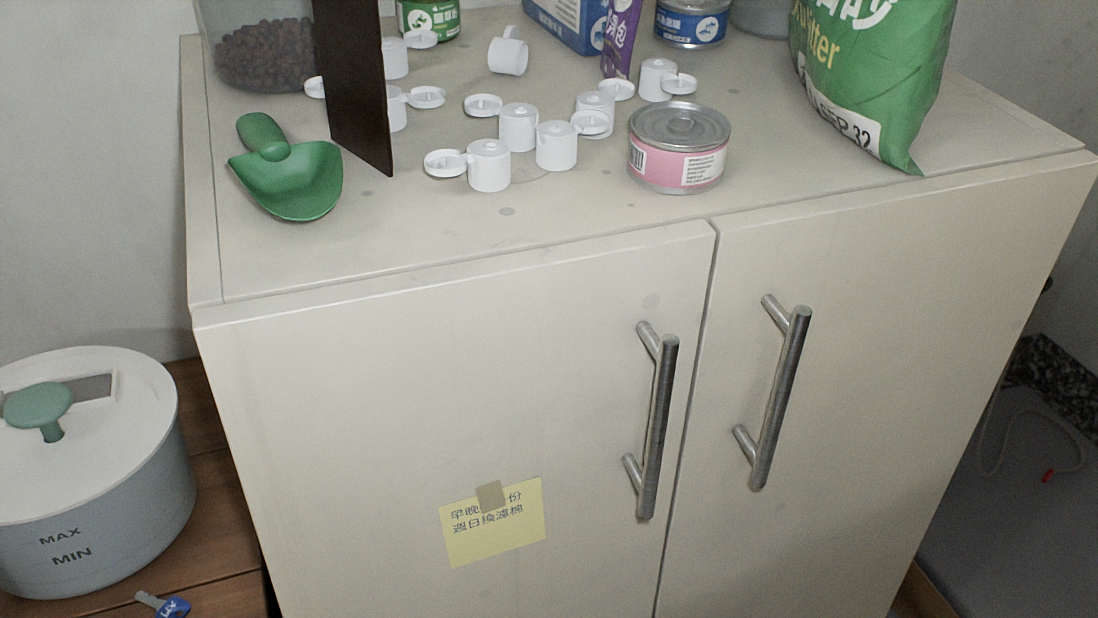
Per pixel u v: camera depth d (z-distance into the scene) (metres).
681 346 0.579
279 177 0.540
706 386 0.614
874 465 0.763
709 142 0.546
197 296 0.461
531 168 0.580
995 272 0.648
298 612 0.612
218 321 0.448
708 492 0.699
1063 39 1.114
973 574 1.213
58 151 0.777
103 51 0.740
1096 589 1.200
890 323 0.643
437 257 0.495
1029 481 1.349
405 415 0.530
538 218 0.530
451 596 0.664
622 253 0.510
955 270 0.630
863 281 0.602
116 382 0.761
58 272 0.846
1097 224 1.384
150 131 0.793
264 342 0.462
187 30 0.752
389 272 0.486
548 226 0.524
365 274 0.482
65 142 0.774
